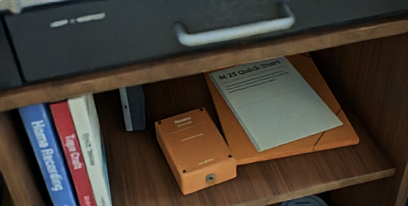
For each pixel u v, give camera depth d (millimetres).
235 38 574
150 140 879
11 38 515
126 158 852
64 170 687
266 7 559
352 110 903
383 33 610
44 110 619
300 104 900
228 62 585
